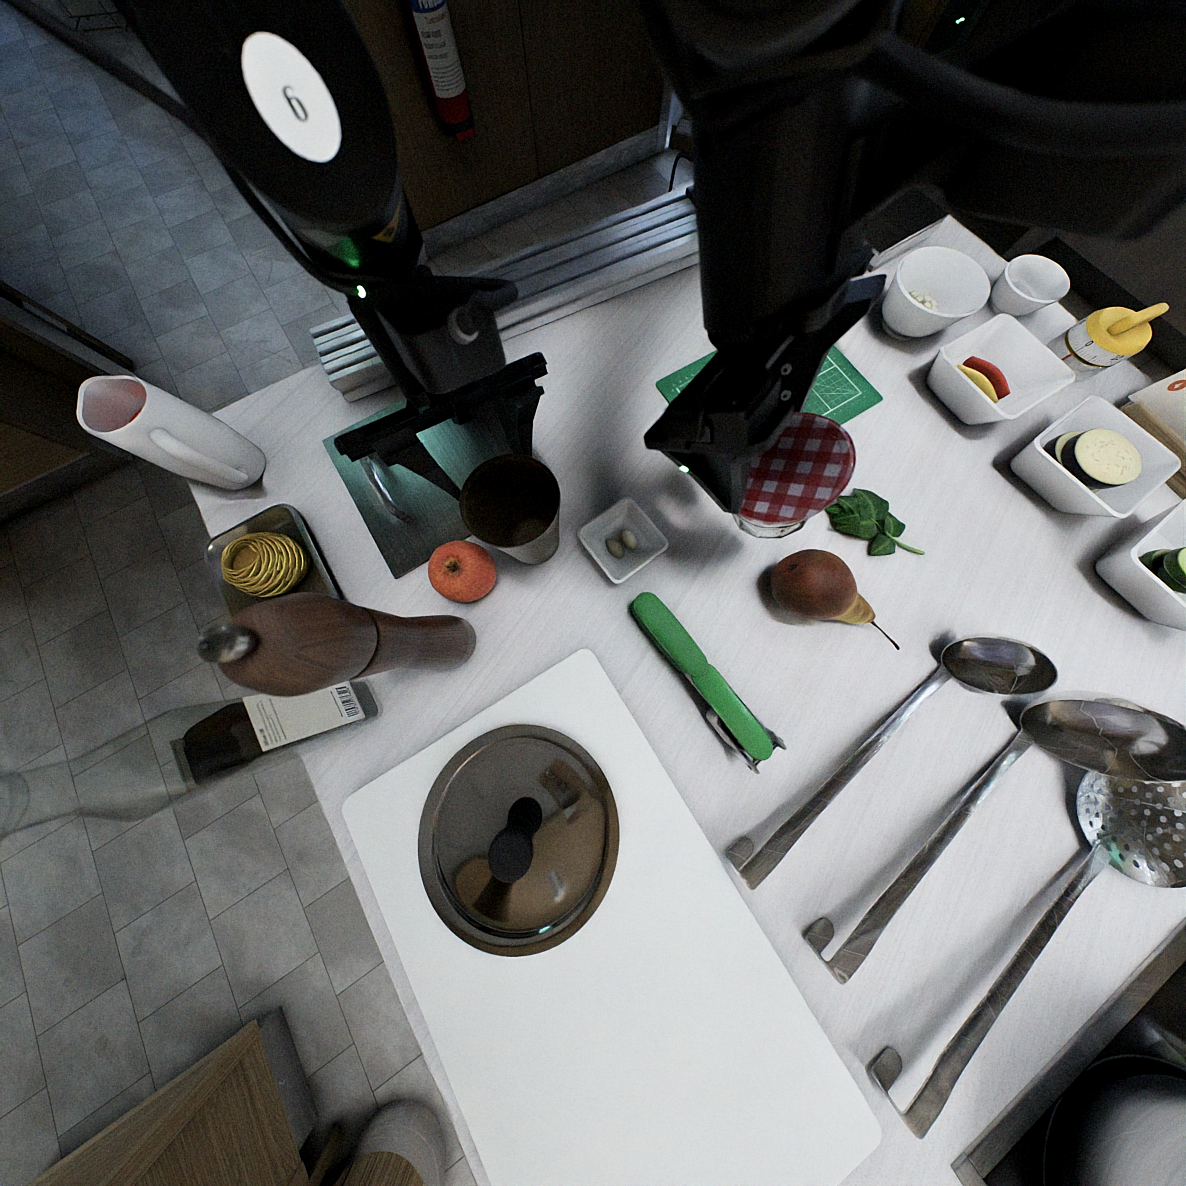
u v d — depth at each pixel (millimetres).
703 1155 221
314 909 1031
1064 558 327
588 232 386
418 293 142
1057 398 368
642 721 294
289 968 998
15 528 1315
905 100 70
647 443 146
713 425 117
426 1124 899
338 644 144
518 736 274
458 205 1525
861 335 388
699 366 376
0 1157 905
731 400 113
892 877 268
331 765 287
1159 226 1325
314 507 340
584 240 381
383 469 343
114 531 1311
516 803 263
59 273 1609
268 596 307
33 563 1282
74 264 1622
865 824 276
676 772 285
